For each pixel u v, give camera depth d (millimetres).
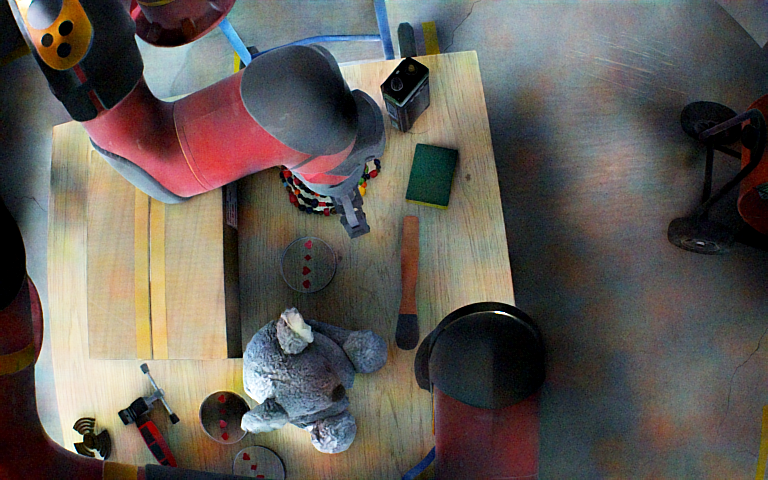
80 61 387
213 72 1865
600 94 1743
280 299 840
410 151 863
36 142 1893
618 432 1561
